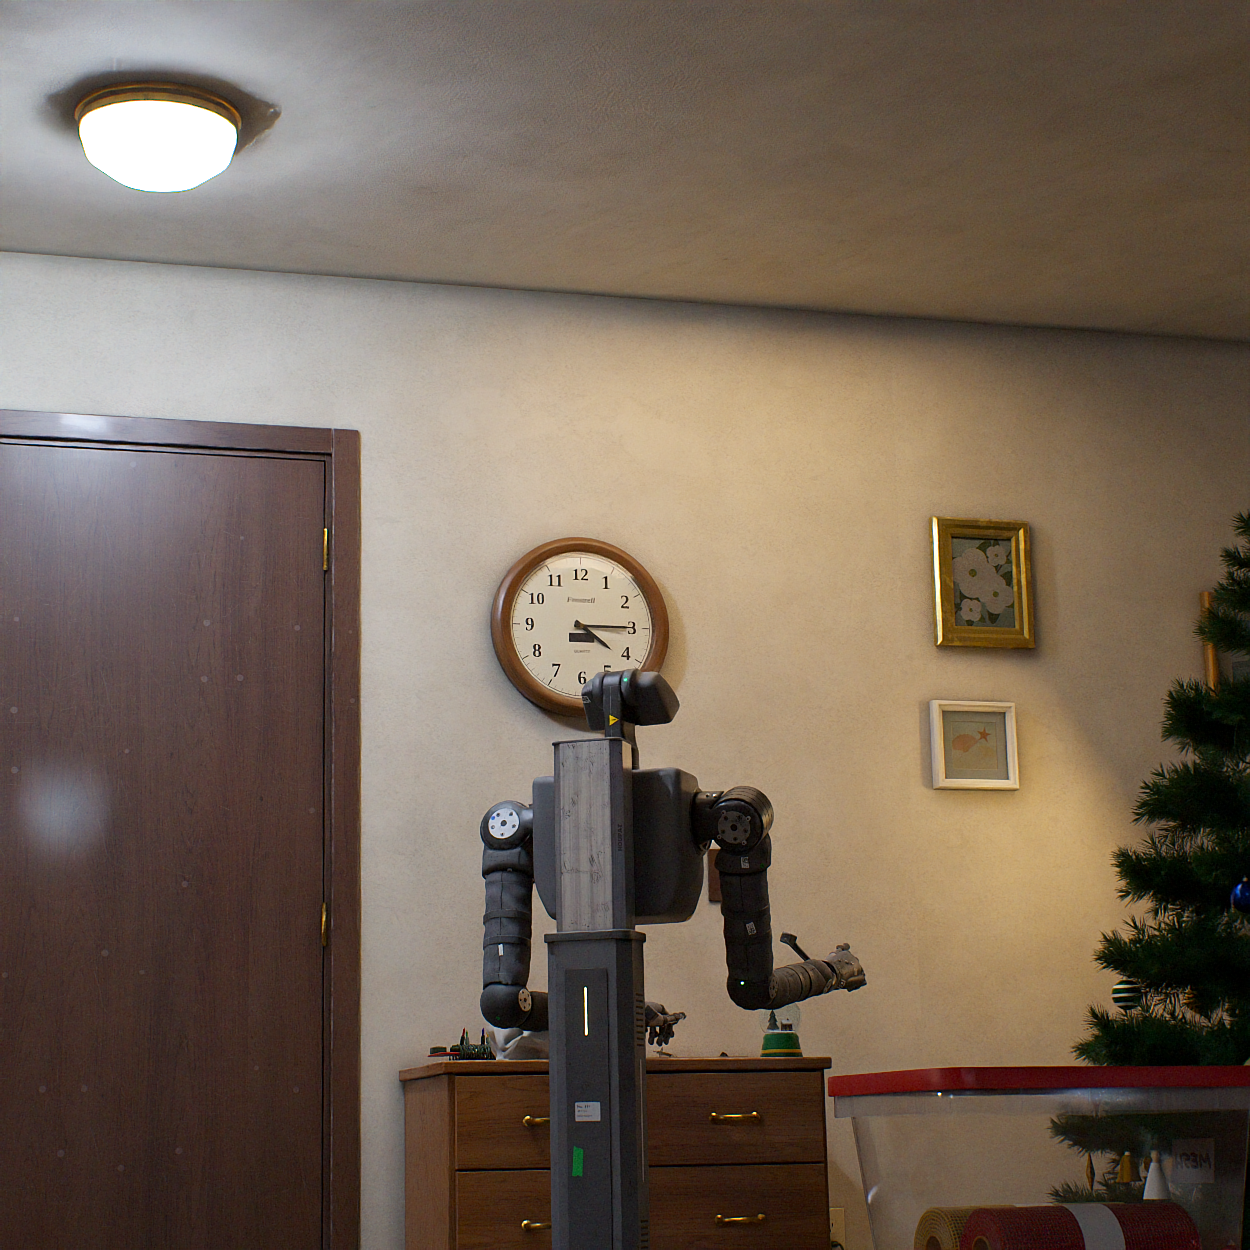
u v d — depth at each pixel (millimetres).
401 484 5558
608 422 5719
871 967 5626
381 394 5587
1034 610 5912
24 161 4943
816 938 5605
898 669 5789
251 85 4617
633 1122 4449
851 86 4677
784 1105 5036
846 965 5190
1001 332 6037
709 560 5718
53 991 5143
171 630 5356
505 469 5630
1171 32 4484
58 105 4688
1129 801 5879
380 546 5516
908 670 5795
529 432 5663
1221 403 6160
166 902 5239
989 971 5700
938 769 5735
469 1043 5220
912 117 4822
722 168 5049
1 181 5040
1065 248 5539
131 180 4729
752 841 4671
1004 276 5707
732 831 4673
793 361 5874
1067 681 5898
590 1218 4419
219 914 5263
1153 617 5993
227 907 5271
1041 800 5819
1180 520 6065
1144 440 6082
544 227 5346
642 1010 4537
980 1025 5668
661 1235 4917
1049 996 5727
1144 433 6086
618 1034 4469
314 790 5369
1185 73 4655
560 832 4591
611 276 5650
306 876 5328
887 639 5797
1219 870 4761
